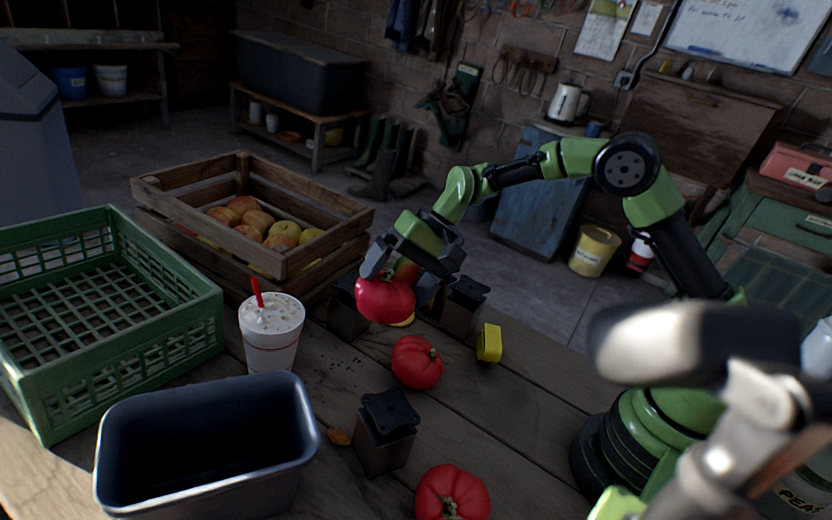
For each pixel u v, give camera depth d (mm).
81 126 3266
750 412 191
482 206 3085
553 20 2635
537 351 896
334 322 819
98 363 561
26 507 504
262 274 818
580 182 2510
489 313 973
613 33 2487
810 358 1829
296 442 526
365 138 3696
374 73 3423
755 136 2131
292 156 3538
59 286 799
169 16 3500
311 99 3149
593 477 628
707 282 503
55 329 708
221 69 4186
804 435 179
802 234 1950
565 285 2666
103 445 440
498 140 3086
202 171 958
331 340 814
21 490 517
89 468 551
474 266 2652
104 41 2884
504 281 2575
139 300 803
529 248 2829
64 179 2052
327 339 814
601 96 2648
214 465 573
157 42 3162
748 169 2182
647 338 219
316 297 857
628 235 2856
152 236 756
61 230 767
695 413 541
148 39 3103
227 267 788
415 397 740
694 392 534
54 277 794
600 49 2548
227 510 489
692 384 222
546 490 643
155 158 3056
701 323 205
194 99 4087
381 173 3037
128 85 3445
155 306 792
